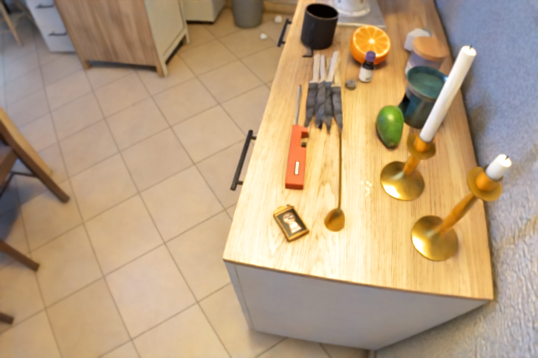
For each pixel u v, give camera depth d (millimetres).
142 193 1584
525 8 500
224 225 1494
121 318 1252
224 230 1481
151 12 1709
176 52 2211
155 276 1357
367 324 760
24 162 1267
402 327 738
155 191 1590
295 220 561
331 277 520
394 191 600
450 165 642
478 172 419
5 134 1128
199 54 2191
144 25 1745
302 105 729
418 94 626
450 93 423
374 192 607
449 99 432
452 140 680
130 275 1356
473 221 571
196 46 2246
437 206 590
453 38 873
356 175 628
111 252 1411
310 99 732
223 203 1557
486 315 516
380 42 763
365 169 636
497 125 594
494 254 537
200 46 2244
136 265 1382
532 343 376
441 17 989
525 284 429
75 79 2085
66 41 2178
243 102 1923
